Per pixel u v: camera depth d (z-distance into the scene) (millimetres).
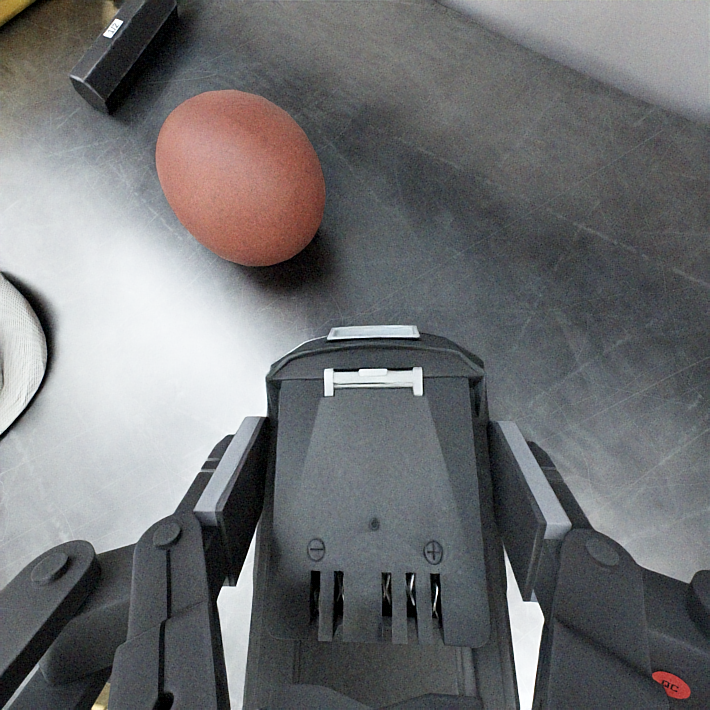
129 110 213
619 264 160
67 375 166
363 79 206
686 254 159
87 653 71
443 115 193
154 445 153
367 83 205
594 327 152
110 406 159
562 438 140
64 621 65
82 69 198
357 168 187
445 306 161
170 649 52
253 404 154
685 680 64
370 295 165
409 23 216
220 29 227
